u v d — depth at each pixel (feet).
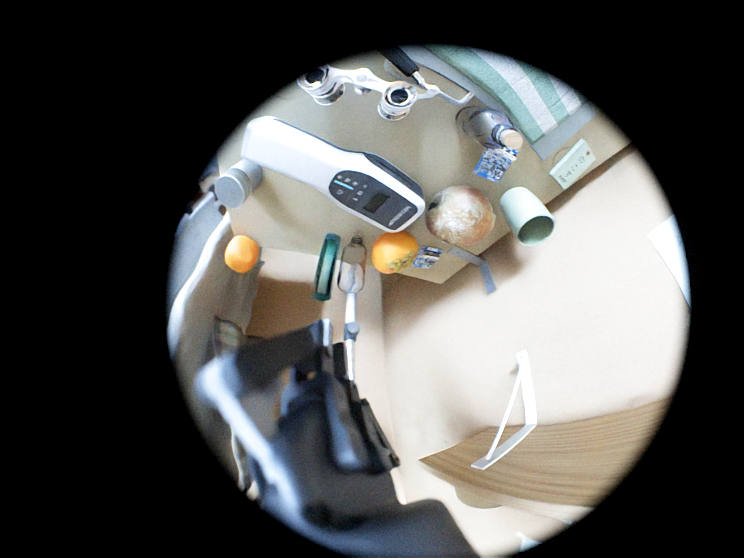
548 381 0.738
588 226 0.604
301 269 2.320
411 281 2.183
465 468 0.472
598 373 0.513
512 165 0.547
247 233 0.578
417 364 1.823
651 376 0.270
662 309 0.269
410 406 1.826
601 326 0.546
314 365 0.254
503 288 1.096
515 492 0.250
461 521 0.778
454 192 0.622
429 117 0.362
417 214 0.612
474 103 0.303
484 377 1.111
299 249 0.844
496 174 0.582
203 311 0.450
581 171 0.460
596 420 0.419
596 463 0.195
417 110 0.332
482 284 1.254
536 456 0.403
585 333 0.616
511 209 0.632
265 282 1.865
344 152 0.358
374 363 2.491
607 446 0.228
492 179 0.612
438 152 0.507
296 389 0.202
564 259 0.746
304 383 0.212
